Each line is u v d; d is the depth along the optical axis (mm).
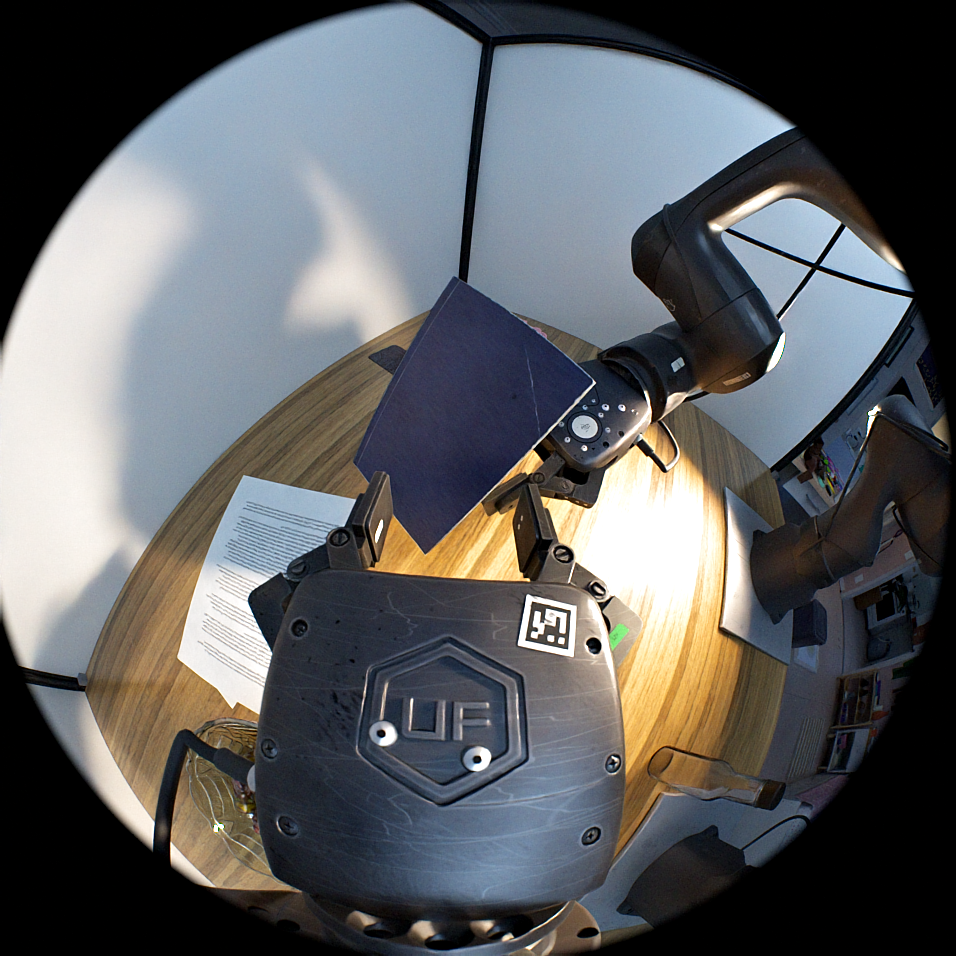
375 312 456
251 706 151
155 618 162
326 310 357
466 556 274
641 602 254
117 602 143
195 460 267
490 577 264
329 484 305
